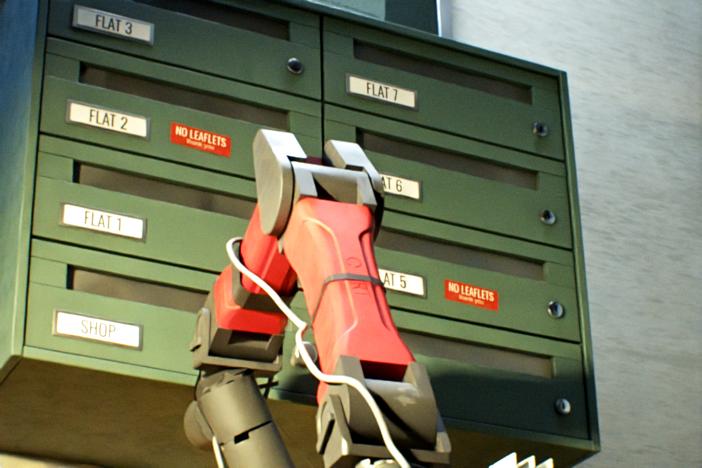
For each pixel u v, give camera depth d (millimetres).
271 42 1944
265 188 1420
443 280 1917
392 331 1258
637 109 2579
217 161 1841
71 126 1772
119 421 1794
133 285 1741
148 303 1740
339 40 1994
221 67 1896
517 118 2075
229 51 1911
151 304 1742
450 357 1891
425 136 1993
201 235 1792
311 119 1925
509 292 1955
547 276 1993
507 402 1888
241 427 1571
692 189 2564
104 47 1835
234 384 1577
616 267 2423
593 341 2345
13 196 1741
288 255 1376
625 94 2581
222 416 1575
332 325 1262
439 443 1184
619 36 2629
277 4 1972
